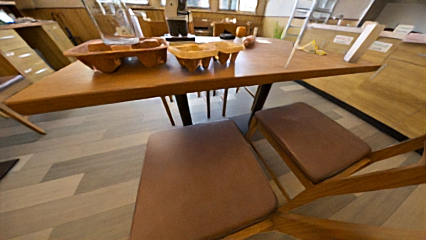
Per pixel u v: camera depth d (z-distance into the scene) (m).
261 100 0.855
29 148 0.845
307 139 0.469
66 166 0.760
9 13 1.472
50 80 0.212
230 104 1.400
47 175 0.709
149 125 1.085
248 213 0.285
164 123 1.113
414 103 0.890
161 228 0.257
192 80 0.230
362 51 0.383
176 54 0.224
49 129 0.997
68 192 0.648
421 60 0.814
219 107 1.344
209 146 0.426
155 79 0.227
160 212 0.278
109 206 0.612
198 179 0.338
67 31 1.937
